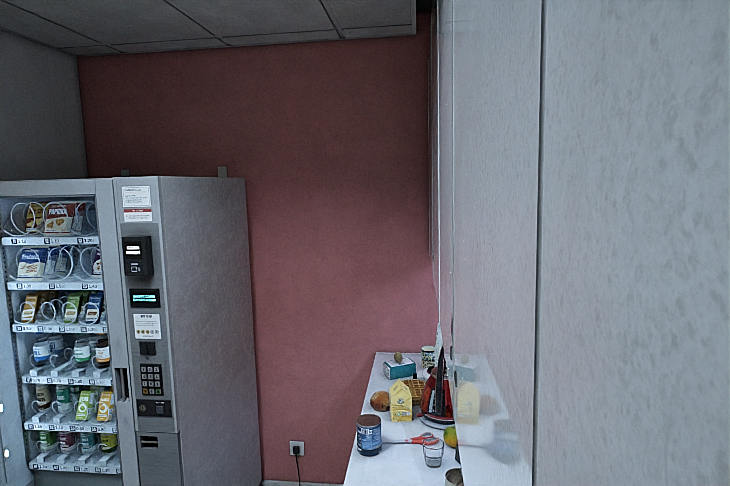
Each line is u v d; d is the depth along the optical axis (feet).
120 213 5.350
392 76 7.656
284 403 8.619
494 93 1.025
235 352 7.398
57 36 7.165
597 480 0.449
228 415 7.103
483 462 1.273
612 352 0.410
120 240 5.389
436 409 5.587
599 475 0.443
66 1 5.843
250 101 7.997
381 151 7.829
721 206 0.260
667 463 0.321
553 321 0.591
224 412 6.960
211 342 6.552
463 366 1.835
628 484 0.381
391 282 8.087
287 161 8.047
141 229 5.341
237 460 7.432
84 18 6.438
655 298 0.334
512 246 0.845
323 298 8.274
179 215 5.713
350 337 8.303
